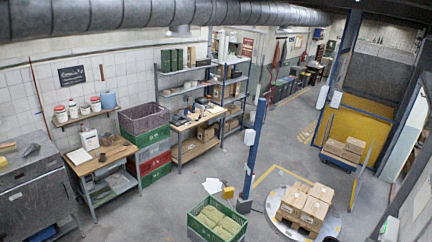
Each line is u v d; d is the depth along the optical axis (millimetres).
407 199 1788
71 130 2730
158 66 3437
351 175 4257
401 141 3759
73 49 2385
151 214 3113
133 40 2968
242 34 6480
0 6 650
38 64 2185
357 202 3623
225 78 4529
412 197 1675
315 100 7797
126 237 2755
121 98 3141
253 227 3076
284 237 2940
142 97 3412
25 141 2146
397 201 1894
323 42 10141
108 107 2827
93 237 2689
